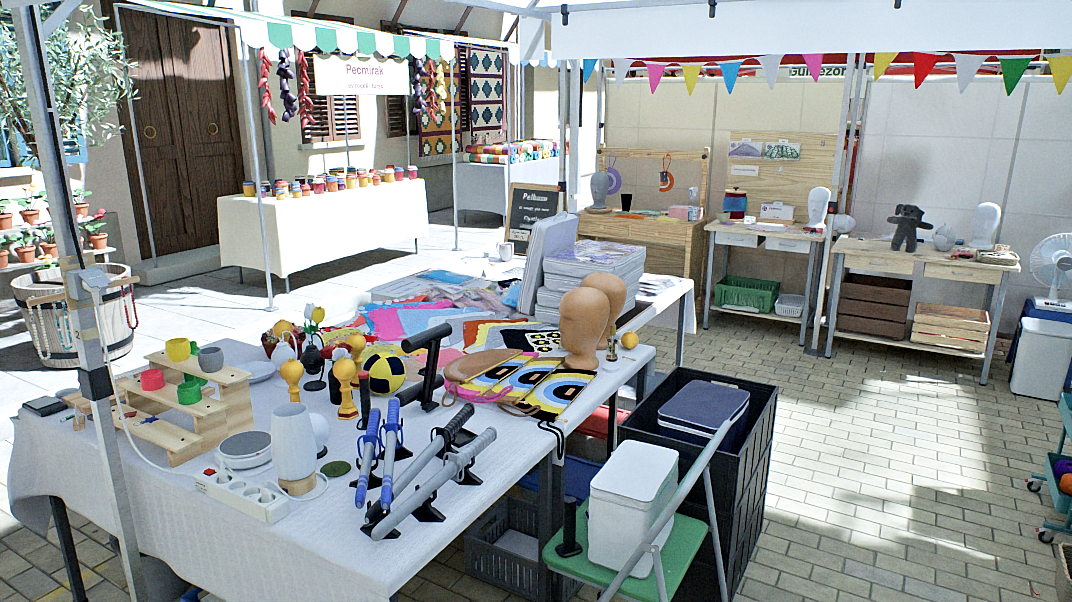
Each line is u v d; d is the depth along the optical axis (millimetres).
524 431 1949
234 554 1621
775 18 2799
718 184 5274
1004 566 2492
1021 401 3851
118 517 1773
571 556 1873
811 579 2434
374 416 1856
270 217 5248
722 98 5099
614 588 1733
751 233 4647
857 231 4847
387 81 5810
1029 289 4405
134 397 1974
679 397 2291
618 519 1767
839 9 2679
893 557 2546
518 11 3055
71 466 1985
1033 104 4159
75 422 1950
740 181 5085
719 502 2099
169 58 5966
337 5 7389
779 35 2806
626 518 1752
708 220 5384
